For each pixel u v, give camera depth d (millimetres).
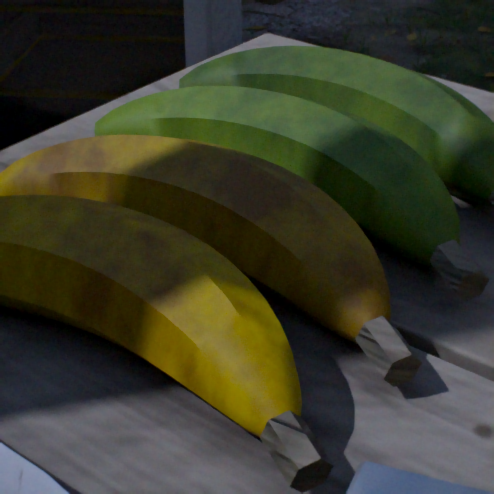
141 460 277
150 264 295
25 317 336
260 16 3242
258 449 281
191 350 279
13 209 322
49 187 369
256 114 388
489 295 344
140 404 298
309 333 328
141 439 285
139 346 294
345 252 312
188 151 352
